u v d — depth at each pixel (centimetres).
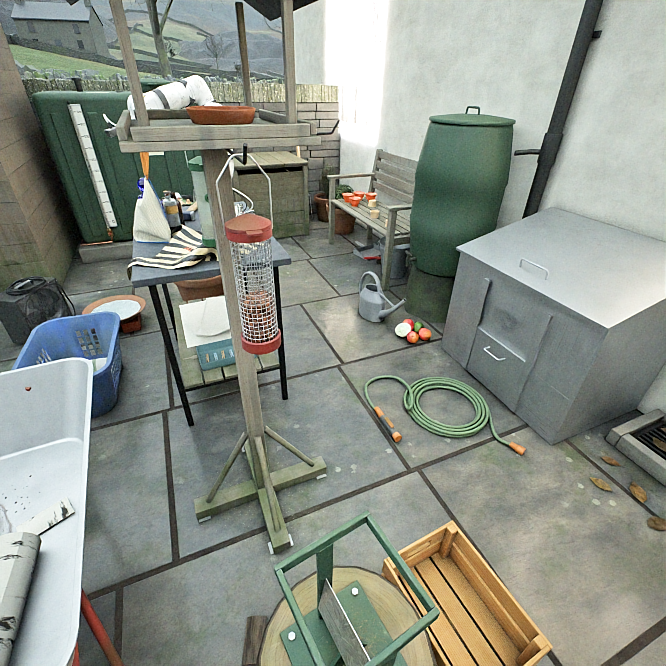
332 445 163.1
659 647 106.1
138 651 103.3
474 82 234.0
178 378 155.1
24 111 283.7
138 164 300.4
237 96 358.3
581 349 142.7
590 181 182.8
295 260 331.1
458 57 241.4
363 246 349.2
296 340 228.8
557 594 116.8
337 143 418.0
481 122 185.1
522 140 211.9
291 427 171.2
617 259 156.7
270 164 333.9
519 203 222.3
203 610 111.5
